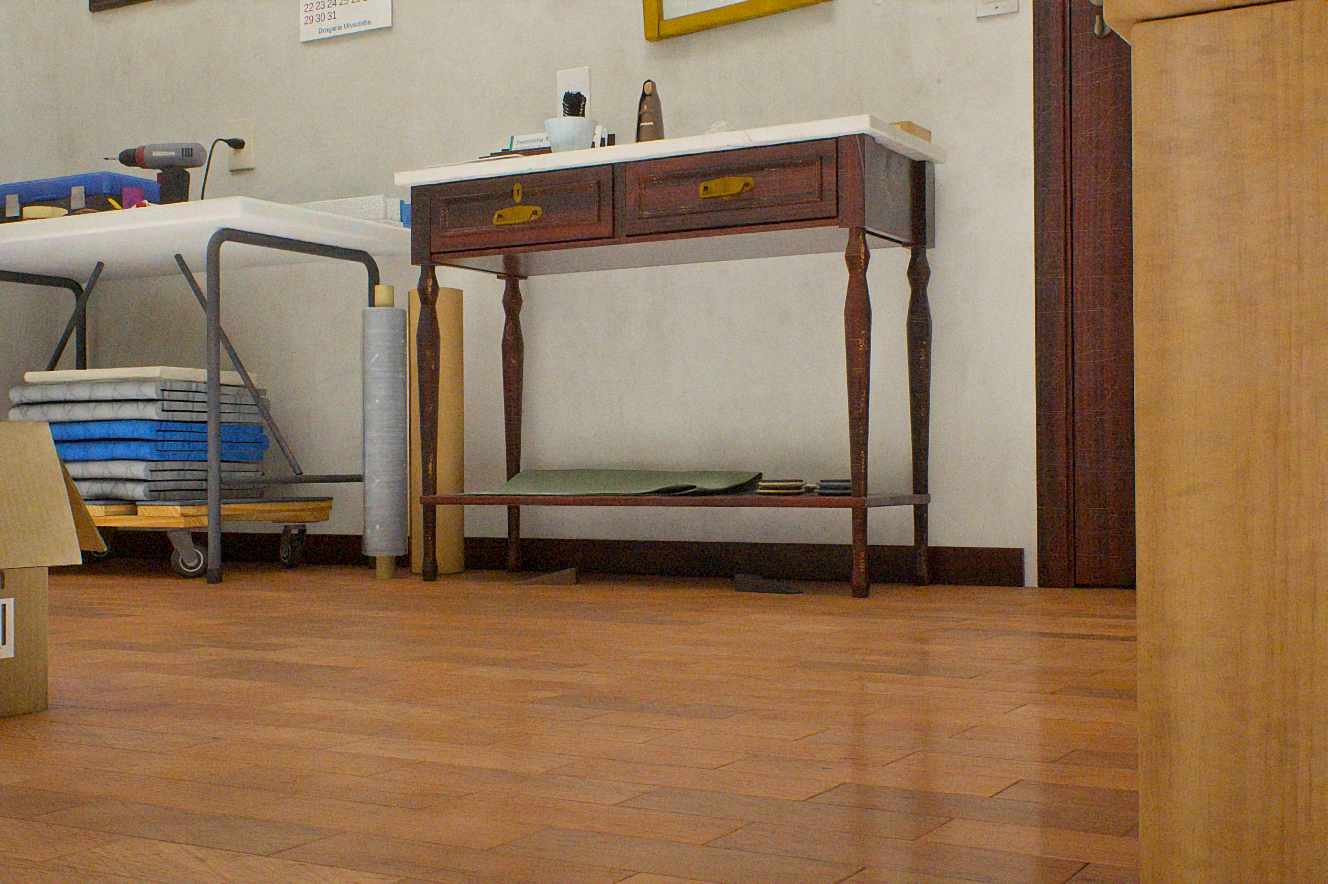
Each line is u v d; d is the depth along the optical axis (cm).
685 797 109.1
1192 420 68.6
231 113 390.0
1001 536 294.0
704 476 311.8
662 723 140.3
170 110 400.3
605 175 293.8
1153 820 69.3
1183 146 68.8
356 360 370.2
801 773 117.3
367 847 95.5
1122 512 283.3
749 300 319.9
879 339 306.0
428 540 315.4
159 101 402.2
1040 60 289.5
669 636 211.2
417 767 120.7
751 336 319.6
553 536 342.9
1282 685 66.8
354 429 370.4
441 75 358.4
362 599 273.8
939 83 300.3
